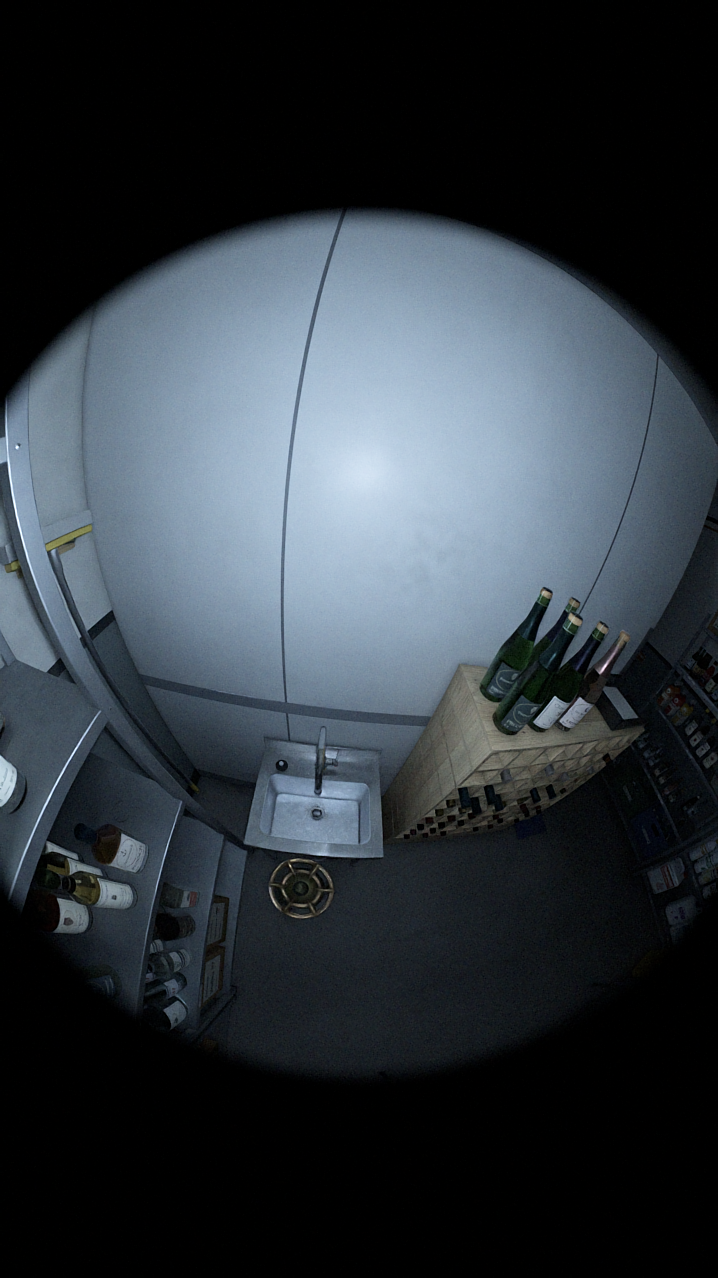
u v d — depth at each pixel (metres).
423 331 0.243
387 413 0.364
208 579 0.570
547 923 0.724
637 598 0.579
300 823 0.926
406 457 0.420
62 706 0.218
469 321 0.213
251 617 0.642
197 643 0.691
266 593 0.602
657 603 0.582
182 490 0.427
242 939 0.640
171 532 0.484
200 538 0.503
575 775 0.751
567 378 0.248
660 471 0.307
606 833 1.166
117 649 0.645
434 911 0.895
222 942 0.542
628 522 0.432
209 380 0.283
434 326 0.232
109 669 0.607
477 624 0.662
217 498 0.451
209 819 0.603
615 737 0.568
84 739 0.206
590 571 0.543
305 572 0.573
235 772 1.238
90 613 0.499
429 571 0.573
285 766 0.938
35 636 0.298
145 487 0.403
